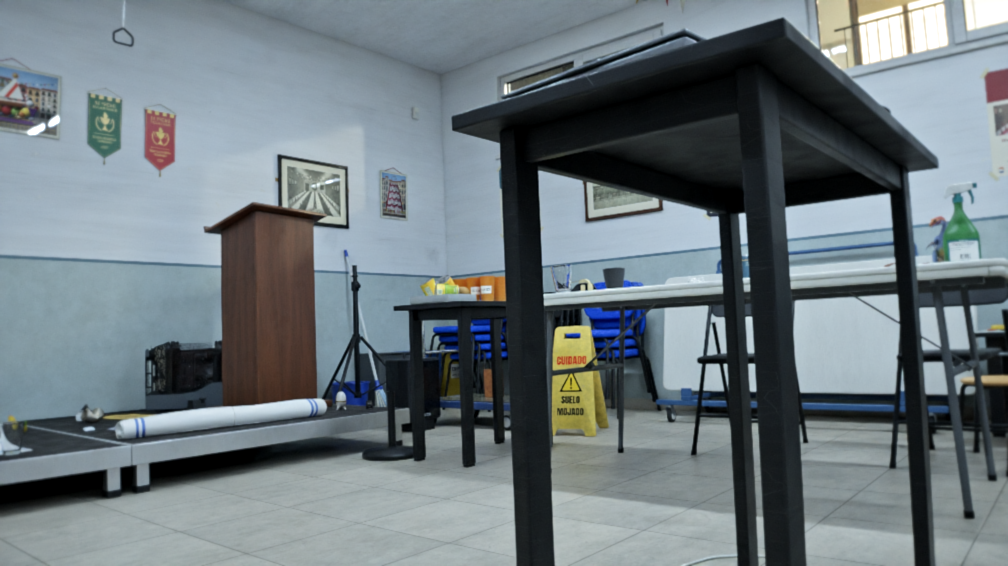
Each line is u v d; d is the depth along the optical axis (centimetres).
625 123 98.6
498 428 390.6
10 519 248.5
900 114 426.1
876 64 439.4
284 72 546.2
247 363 392.9
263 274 396.5
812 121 101.2
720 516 223.3
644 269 534.1
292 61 552.4
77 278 424.3
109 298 437.5
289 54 550.8
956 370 214.8
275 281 403.6
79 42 434.0
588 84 94.3
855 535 195.9
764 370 83.4
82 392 421.5
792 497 82.7
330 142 574.5
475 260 641.8
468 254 647.4
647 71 88.7
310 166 556.9
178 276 472.0
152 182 463.2
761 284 84.0
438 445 393.3
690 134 117.0
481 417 517.9
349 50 596.0
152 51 468.9
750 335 447.9
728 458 319.8
